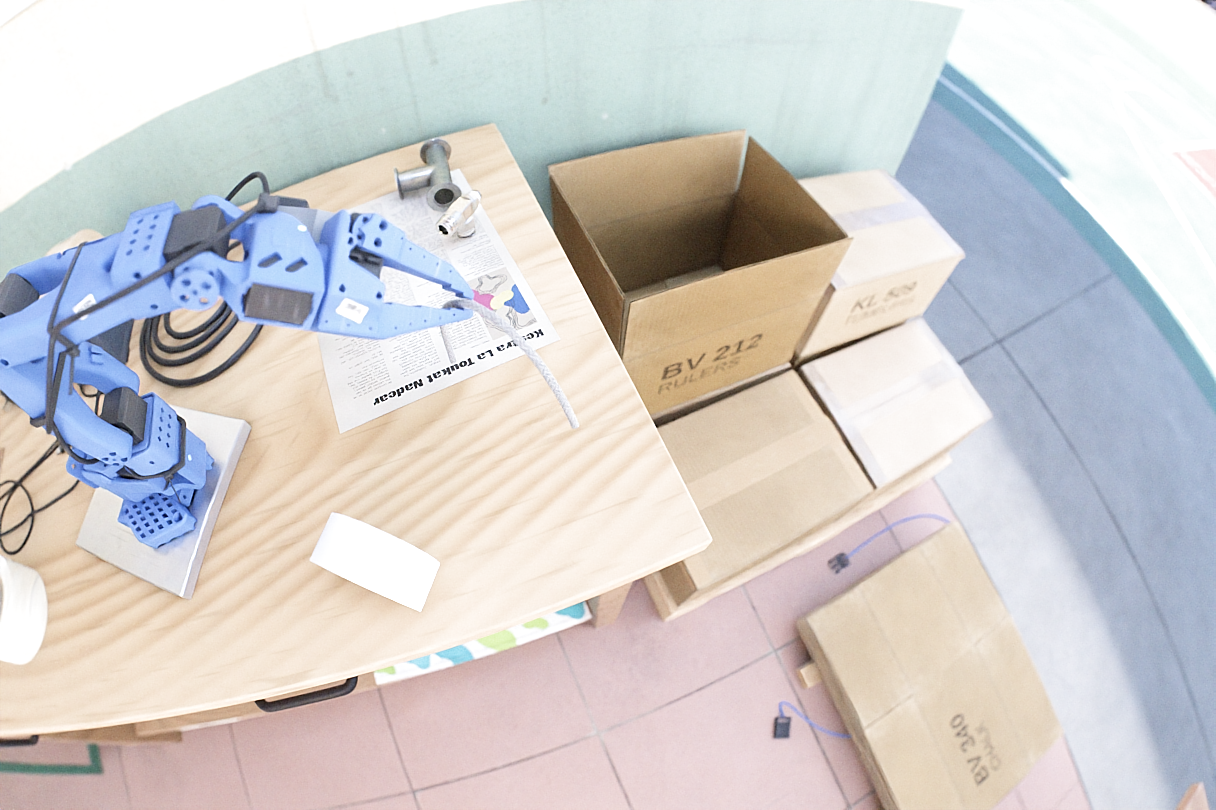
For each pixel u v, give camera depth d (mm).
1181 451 1162
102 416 257
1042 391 1301
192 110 475
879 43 778
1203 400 1277
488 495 389
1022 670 806
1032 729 730
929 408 896
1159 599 909
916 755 745
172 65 418
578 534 374
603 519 380
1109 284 1594
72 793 646
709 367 826
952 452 1200
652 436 416
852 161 1047
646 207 859
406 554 297
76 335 179
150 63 400
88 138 417
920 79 886
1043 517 1087
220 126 512
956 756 730
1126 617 904
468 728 888
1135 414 1250
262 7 424
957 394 912
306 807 764
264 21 439
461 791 817
